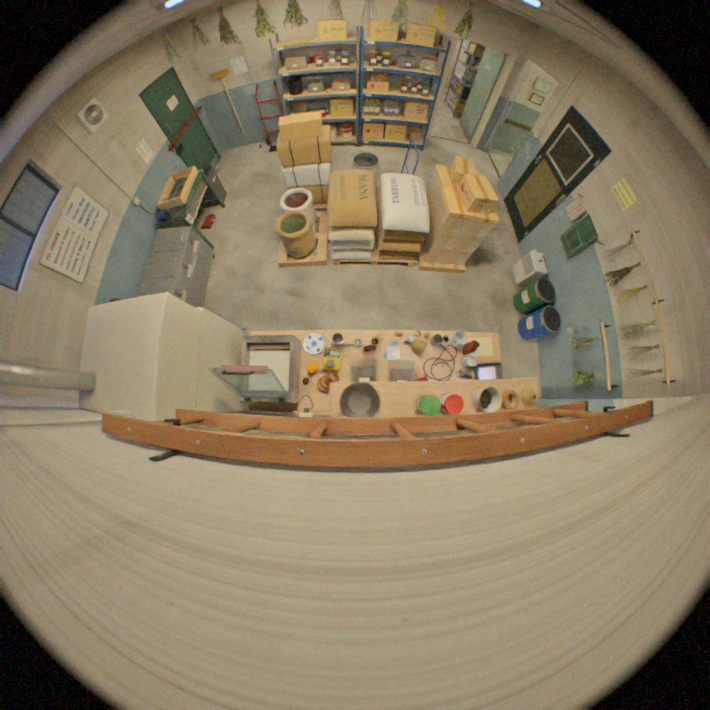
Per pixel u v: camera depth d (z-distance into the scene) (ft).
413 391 3.899
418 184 6.419
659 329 3.008
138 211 5.859
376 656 0.261
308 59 5.568
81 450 1.077
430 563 0.592
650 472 0.621
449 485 1.248
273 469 1.569
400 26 3.714
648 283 3.198
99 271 4.775
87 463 0.925
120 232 5.297
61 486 0.554
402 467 1.660
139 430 1.559
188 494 0.978
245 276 9.041
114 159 3.876
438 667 0.207
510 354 8.542
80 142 2.232
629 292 3.935
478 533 0.719
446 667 0.203
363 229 7.022
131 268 6.179
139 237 6.260
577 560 0.385
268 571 0.548
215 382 4.368
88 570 0.250
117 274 5.570
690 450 0.504
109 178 4.035
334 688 0.174
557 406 2.779
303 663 0.235
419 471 1.547
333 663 0.242
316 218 9.186
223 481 1.239
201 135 7.934
